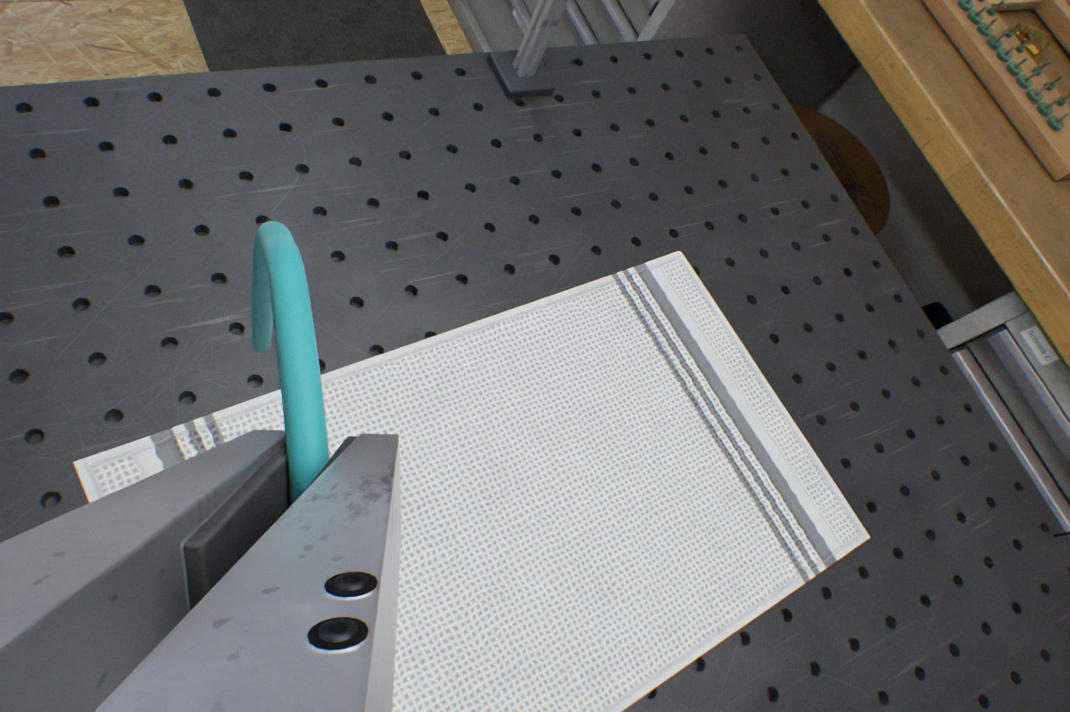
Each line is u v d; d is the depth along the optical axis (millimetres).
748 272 811
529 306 696
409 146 732
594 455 653
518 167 767
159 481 78
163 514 69
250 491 82
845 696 638
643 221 792
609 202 787
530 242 731
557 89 833
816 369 784
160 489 76
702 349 741
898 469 763
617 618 598
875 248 896
